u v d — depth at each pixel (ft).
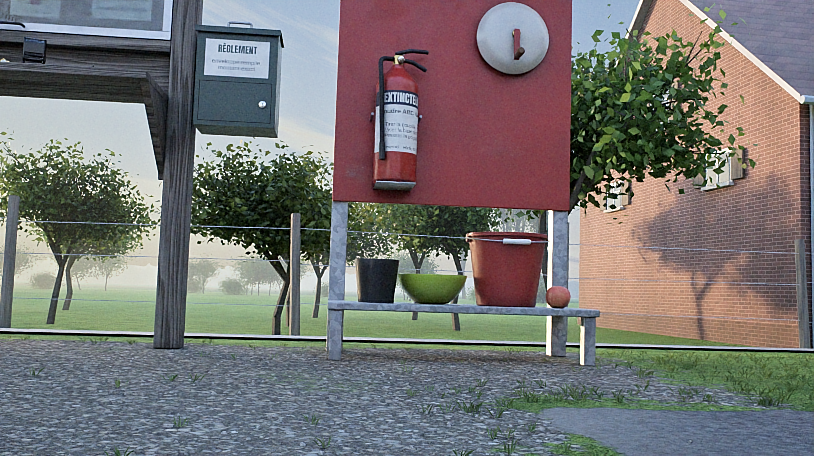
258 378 6.189
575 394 5.608
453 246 56.880
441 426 4.248
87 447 3.427
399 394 5.503
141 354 7.932
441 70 9.480
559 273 9.487
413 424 4.284
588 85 27.175
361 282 8.235
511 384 6.329
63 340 9.442
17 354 7.521
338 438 3.815
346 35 9.389
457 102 9.468
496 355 9.251
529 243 8.341
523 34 9.377
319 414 4.521
